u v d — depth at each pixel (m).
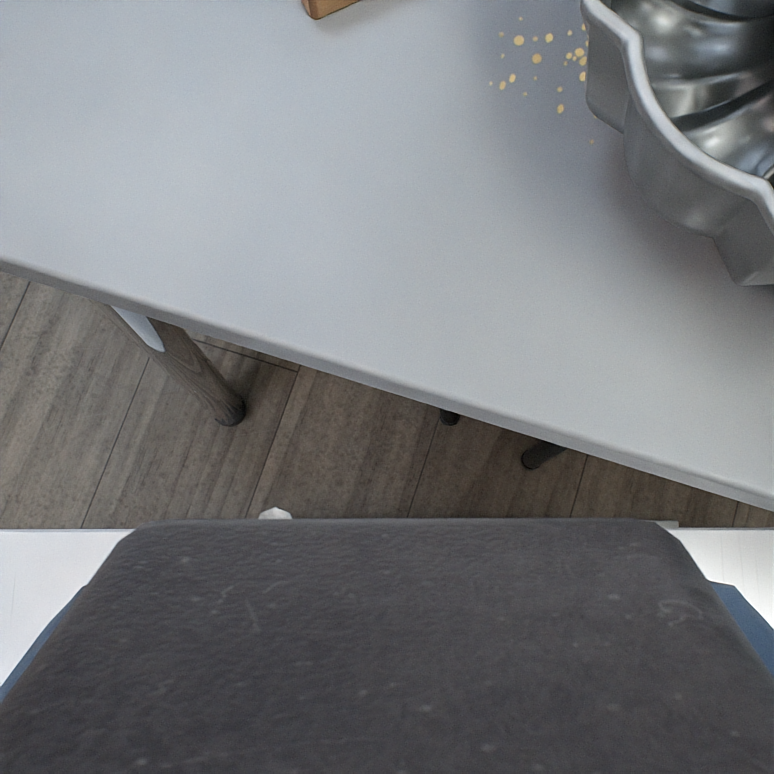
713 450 0.360
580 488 1.095
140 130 0.399
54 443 1.123
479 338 0.373
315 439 1.117
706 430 0.362
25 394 1.139
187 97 0.402
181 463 1.114
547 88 0.399
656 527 0.050
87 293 0.396
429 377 0.370
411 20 0.408
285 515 0.055
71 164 0.396
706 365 0.369
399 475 1.104
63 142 0.399
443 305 0.377
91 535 0.490
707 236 0.346
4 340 1.156
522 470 1.102
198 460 1.114
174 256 0.385
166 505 1.102
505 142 0.393
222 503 1.101
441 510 1.093
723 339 0.371
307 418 1.123
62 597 0.483
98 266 0.385
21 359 1.150
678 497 1.090
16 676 0.088
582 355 0.371
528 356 0.371
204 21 0.411
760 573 0.477
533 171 0.390
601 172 0.389
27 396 1.138
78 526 1.099
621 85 0.325
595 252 0.381
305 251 0.384
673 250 0.380
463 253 0.382
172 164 0.395
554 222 0.384
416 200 0.388
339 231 0.386
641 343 0.371
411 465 1.106
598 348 0.371
